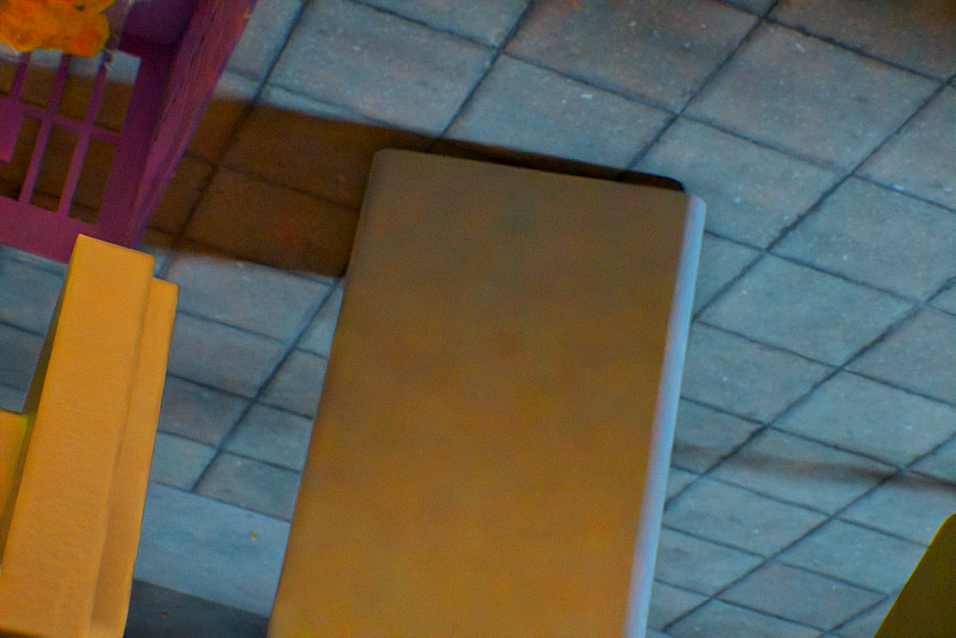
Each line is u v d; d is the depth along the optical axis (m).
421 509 2.311
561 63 2.338
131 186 1.917
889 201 2.459
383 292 2.427
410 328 2.407
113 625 0.120
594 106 2.397
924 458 2.990
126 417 0.132
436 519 2.306
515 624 2.255
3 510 0.134
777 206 2.507
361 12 2.321
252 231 2.768
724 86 2.323
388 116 2.485
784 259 2.605
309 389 3.136
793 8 2.188
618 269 2.440
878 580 3.372
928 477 3.037
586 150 2.475
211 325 3.014
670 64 2.306
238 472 3.439
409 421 2.357
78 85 2.542
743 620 3.607
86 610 0.118
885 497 3.116
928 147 2.355
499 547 2.292
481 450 2.342
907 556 3.277
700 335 2.800
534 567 2.282
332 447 2.343
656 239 2.457
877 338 2.729
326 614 2.259
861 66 2.252
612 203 2.478
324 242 2.761
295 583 2.275
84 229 1.893
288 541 2.309
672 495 3.234
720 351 2.828
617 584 2.274
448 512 2.310
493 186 2.488
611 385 2.376
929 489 3.069
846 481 3.093
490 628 2.253
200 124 2.569
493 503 2.315
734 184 2.483
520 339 2.401
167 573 3.883
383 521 2.305
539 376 2.381
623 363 2.388
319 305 2.909
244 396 3.194
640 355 2.392
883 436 2.954
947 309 2.639
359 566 2.283
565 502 2.315
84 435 0.129
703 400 2.954
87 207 2.788
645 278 2.435
